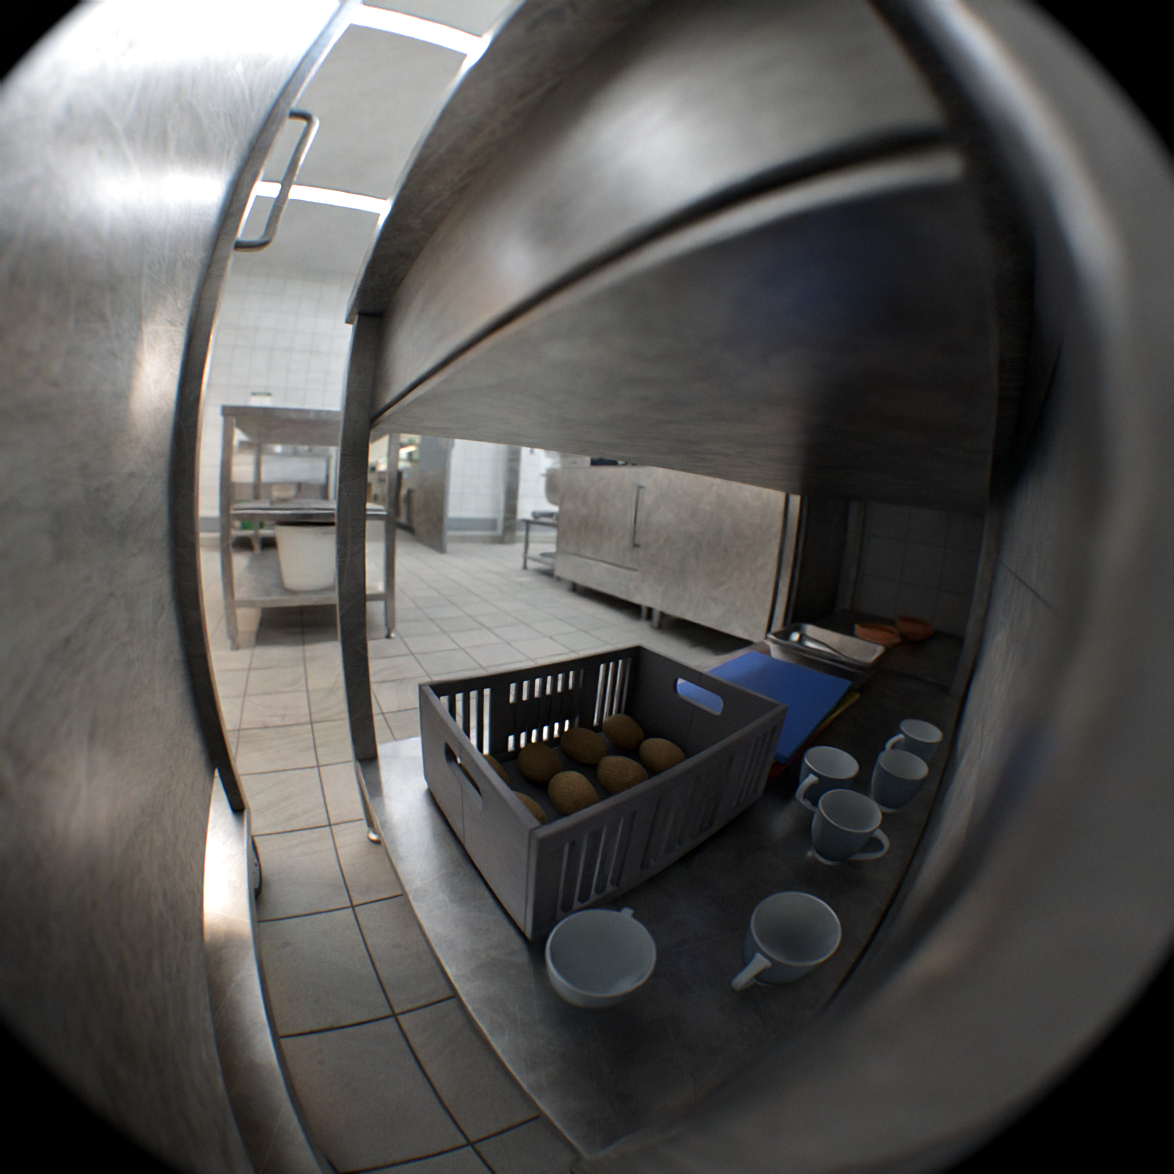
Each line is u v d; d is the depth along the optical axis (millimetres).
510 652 1603
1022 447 412
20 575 86
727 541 1572
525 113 160
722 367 196
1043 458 242
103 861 97
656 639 1873
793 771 587
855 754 613
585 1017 215
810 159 59
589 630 1950
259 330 3099
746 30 53
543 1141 136
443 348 250
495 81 132
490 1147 122
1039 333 197
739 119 68
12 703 68
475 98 145
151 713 230
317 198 2077
